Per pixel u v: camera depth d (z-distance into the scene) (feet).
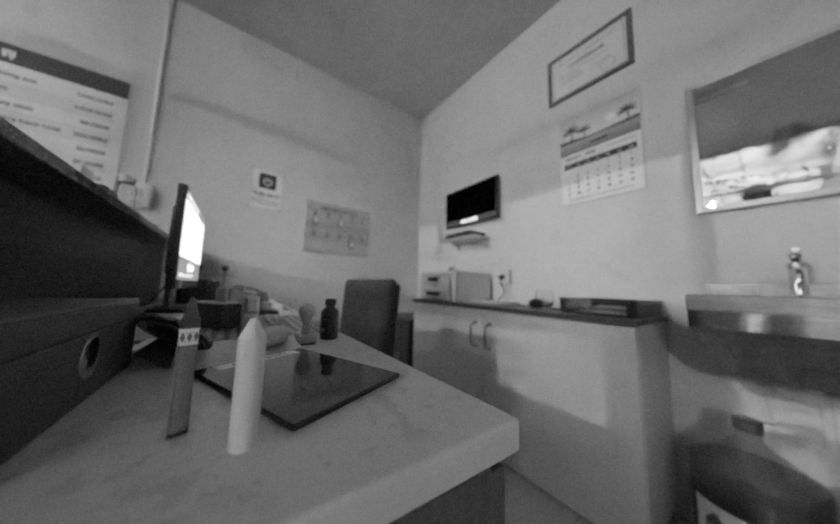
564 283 4.617
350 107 7.435
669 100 3.659
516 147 5.690
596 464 2.952
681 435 3.289
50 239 1.933
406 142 8.505
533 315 3.786
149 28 5.072
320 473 0.493
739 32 3.176
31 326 0.521
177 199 2.471
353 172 7.342
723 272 3.119
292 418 0.653
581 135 4.573
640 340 2.825
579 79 4.676
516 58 5.893
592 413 3.026
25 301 0.811
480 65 6.694
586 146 4.490
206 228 5.355
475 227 6.486
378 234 7.659
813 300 2.014
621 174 4.036
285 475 0.485
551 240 4.875
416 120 8.819
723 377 3.051
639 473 2.646
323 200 6.793
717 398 3.075
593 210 4.334
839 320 1.924
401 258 8.063
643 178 3.808
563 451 3.246
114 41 4.780
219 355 1.253
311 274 6.485
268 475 0.483
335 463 0.522
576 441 3.137
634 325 2.755
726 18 3.276
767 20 3.008
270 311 2.950
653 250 3.663
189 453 0.537
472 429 0.667
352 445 0.583
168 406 0.733
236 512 0.404
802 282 2.424
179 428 0.595
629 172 3.954
